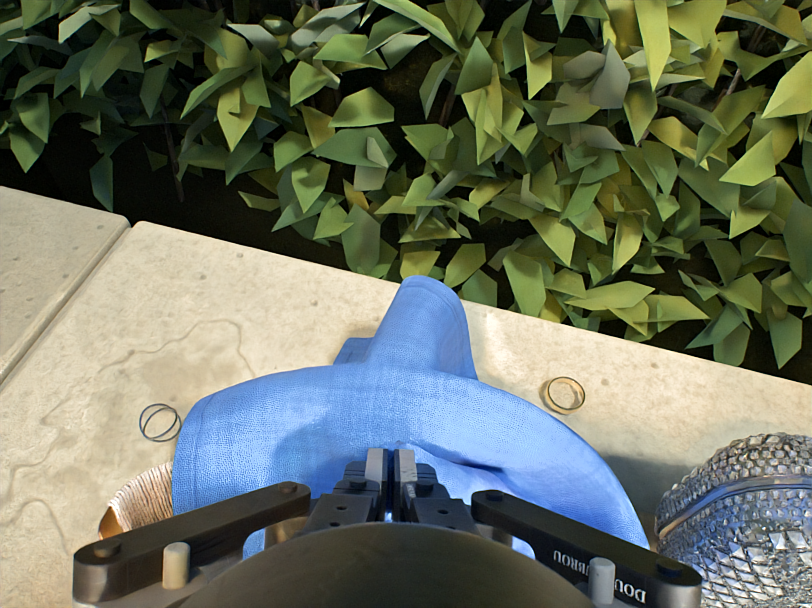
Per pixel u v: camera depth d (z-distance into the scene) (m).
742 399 0.332
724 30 0.514
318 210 0.514
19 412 0.309
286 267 0.377
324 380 0.238
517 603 0.058
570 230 0.504
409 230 0.507
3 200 0.403
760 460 0.206
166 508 0.262
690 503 0.234
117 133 0.714
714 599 0.233
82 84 0.507
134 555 0.114
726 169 0.493
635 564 0.120
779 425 0.323
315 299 0.362
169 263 0.375
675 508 0.243
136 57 0.615
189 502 0.226
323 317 0.354
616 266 0.516
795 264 0.503
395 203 0.504
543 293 0.524
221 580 0.069
